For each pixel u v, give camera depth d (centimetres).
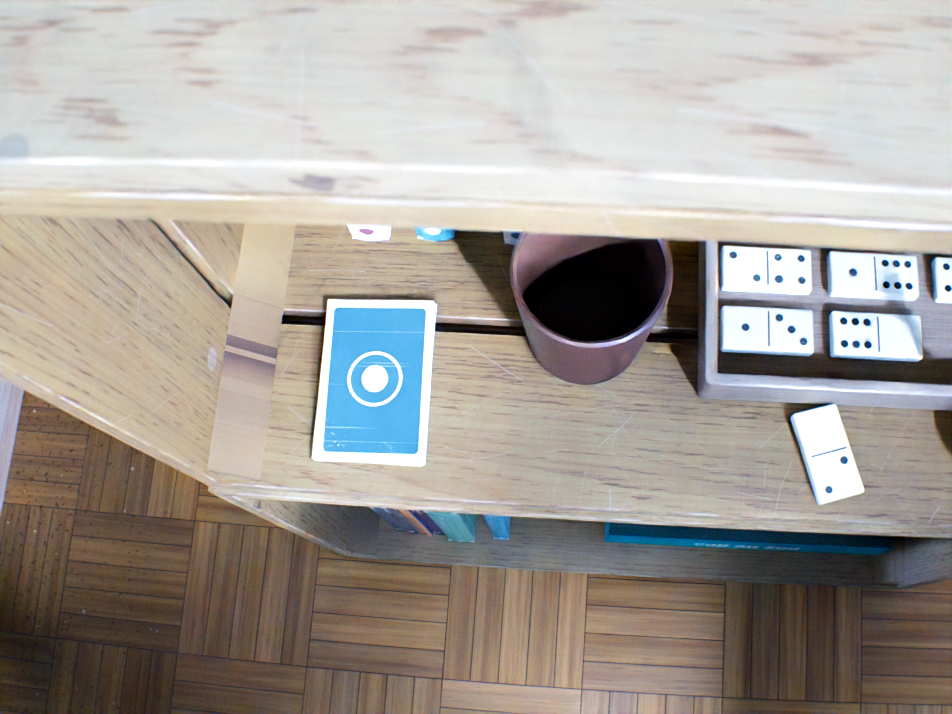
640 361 51.7
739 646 82.1
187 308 45.7
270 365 52.8
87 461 90.9
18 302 30.9
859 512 48.6
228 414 50.6
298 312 54.2
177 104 16.3
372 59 16.3
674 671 81.9
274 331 53.3
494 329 54.0
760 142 15.4
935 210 15.5
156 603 86.5
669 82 15.8
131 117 16.3
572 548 84.5
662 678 81.8
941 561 71.9
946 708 79.2
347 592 85.8
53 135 16.3
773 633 82.2
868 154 15.2
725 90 15.7
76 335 35.0
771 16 16.0
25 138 16.4
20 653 85.9
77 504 89.7
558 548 84.5
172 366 44.2
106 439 91.4
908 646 81.0
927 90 15.5
